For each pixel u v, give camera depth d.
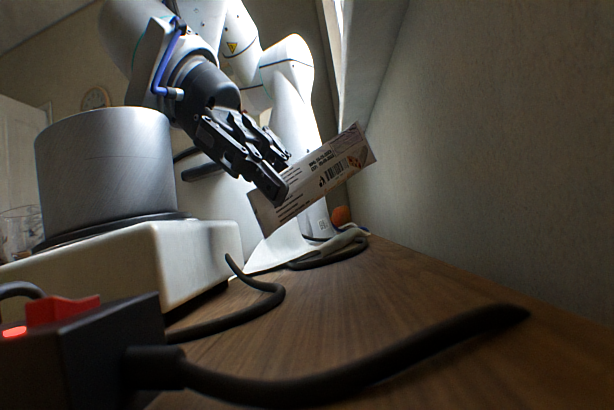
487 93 0.245
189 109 0.433
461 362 0.098
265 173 0.393
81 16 2.984
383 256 0.368
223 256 0.419
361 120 0.905
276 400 0.100
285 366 0.138
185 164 0.666
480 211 0.293
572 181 0.161
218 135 0.385
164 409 0.120
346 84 0.627
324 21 2.052
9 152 2.487
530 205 0.208
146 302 0.138
